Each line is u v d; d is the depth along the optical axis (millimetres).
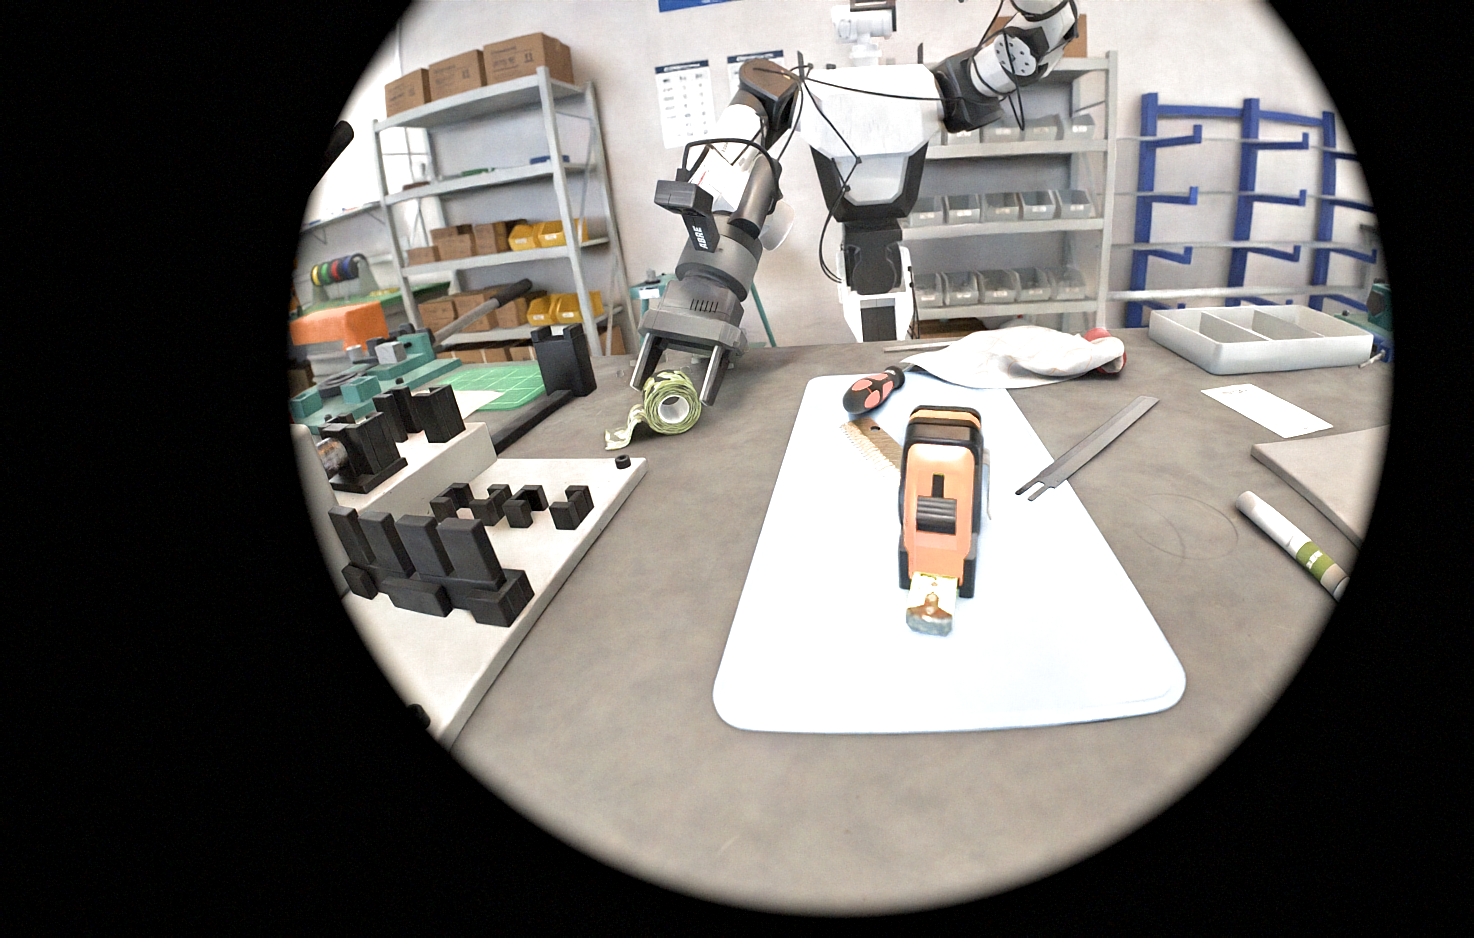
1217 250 2548
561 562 299
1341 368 510
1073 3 660
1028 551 298
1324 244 2248
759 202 539
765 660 238
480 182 2195
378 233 2788
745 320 2846
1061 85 2291
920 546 263
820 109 889
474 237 2393
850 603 272
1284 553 264
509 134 2559
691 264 528
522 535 326
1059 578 274
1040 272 2374
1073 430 443
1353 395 441
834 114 892
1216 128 2338
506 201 2687
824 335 2849
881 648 241
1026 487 361
